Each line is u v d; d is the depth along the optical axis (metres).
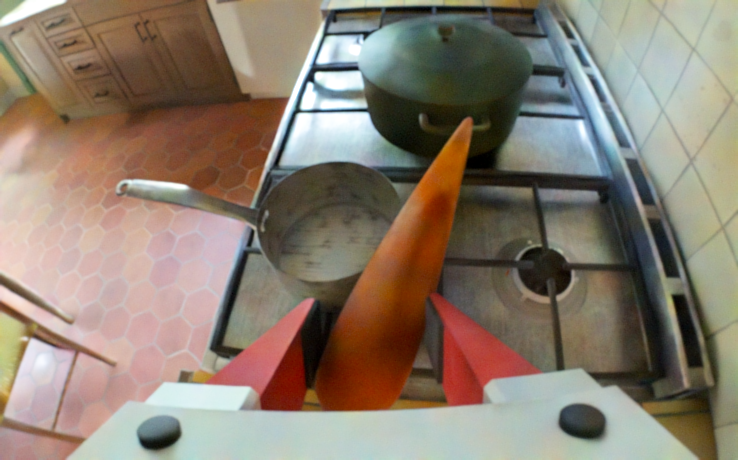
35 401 1.267
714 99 0.333
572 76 0.647
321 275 0.457
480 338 0.097
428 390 0.397
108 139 2.242
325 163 0.452
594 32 0.640
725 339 0.307
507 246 0.494
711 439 0.293
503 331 0.432
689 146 0.387
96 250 1.704
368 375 0.120
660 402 0.329
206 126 2.151
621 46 0.542
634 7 0.483
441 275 0.441
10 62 2.638
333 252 0.474
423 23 0.556
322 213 0.511
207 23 1.743
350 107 0.640
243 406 0.062
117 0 1.632
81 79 2.092
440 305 0.129
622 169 0.474
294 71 1.957
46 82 2.121
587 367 0.391
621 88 0.557
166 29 1.781
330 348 0.131
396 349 0.127
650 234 0.407
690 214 0.387
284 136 0.618
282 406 0.088
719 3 0.298
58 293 1.578
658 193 0.461
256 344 0.101
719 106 0.325
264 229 0.427
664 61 0.425
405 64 0.492
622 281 0.444
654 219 0.423
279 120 2.089
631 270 0.416
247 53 1.885
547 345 0.414
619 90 0.565
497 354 0.086
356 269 0.456
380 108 0.524
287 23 1.720
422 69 0.480
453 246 0.507
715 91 0.329
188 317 1.444
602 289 0.442
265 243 0.432
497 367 0.079
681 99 0.396
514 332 0.429
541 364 0.402
